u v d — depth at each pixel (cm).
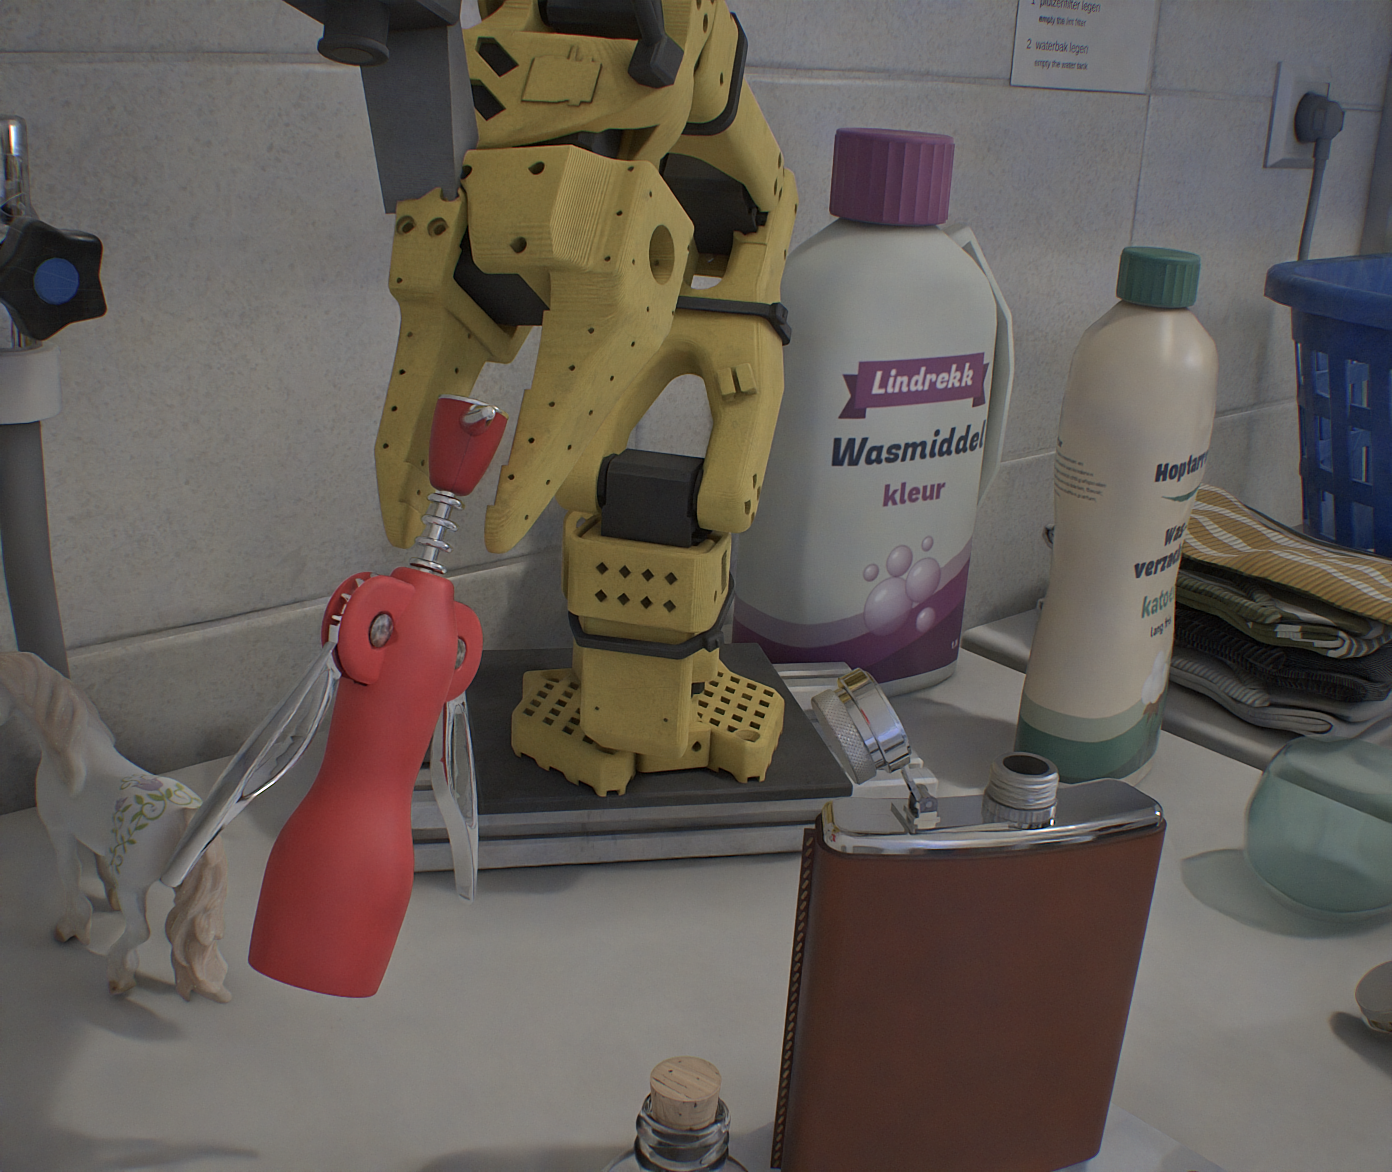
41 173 59.9
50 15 58.2
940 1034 41.1
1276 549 80.5
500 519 37.4
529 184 38.1
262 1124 45.2
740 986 53.4
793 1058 42.3
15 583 59.2
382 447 39.2
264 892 35.2
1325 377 95.5
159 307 64.8
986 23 92.7
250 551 71.1
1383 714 76.2
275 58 65.0
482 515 79.2
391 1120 45.8
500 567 81.2
